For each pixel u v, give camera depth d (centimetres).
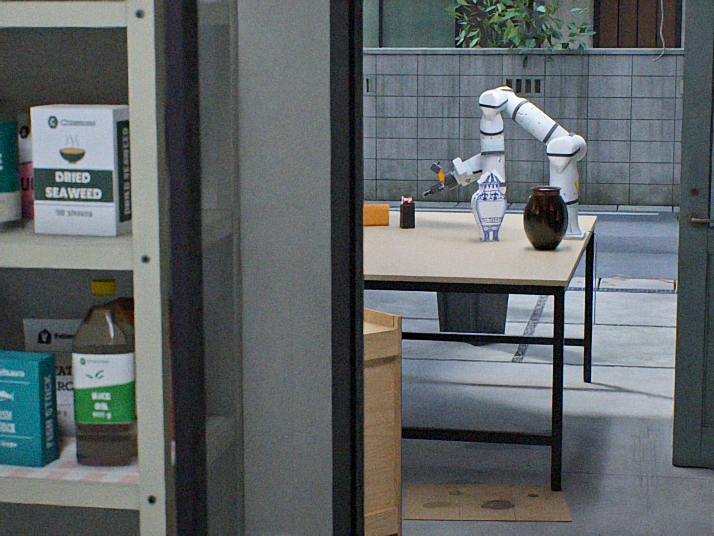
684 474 629.1
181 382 154.0
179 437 155.0
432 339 796.4
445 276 600.7
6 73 247.0
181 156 150.4
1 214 217.5
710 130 615.4
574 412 726.4
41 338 234.9
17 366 217.3
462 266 623.9
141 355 207.1
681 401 634.6
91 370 216.3
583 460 649.1
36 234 215.9
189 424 154.6
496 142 711.2
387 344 535.5
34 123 214.1
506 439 606.7
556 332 596.4
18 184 219.2
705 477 625.0
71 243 207.5
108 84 244.2
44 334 235.1
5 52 246.5
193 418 155.1
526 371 809.1
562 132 702.5
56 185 214.6
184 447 155.0
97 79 244.4
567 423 707.2
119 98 244.3
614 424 705.2
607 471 633.5
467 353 852.2
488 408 734.2
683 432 636.3
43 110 213.4
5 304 253.1
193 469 155.6
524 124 706.8
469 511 582.2
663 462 645.8
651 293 1030.0
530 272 609.2
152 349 206.7
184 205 151.2
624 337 892.3
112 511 255.3
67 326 235.2
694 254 624.3
